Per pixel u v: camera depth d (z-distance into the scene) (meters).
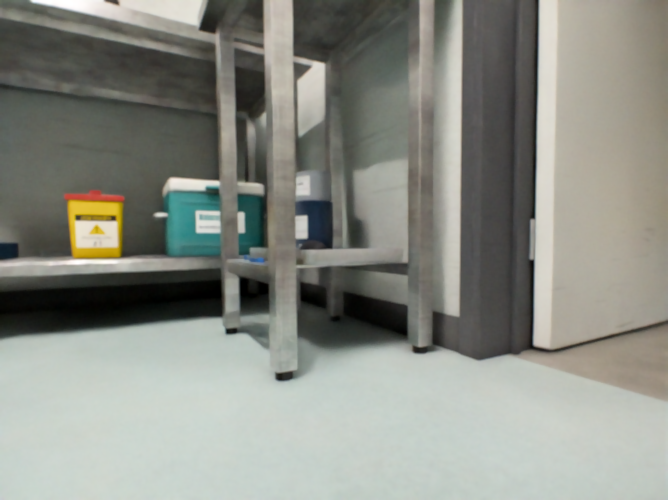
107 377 0.717
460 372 0.726
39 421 0.541
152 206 1.598
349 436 0.492
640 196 1.013
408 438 0.486
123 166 1.542
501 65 0.792
